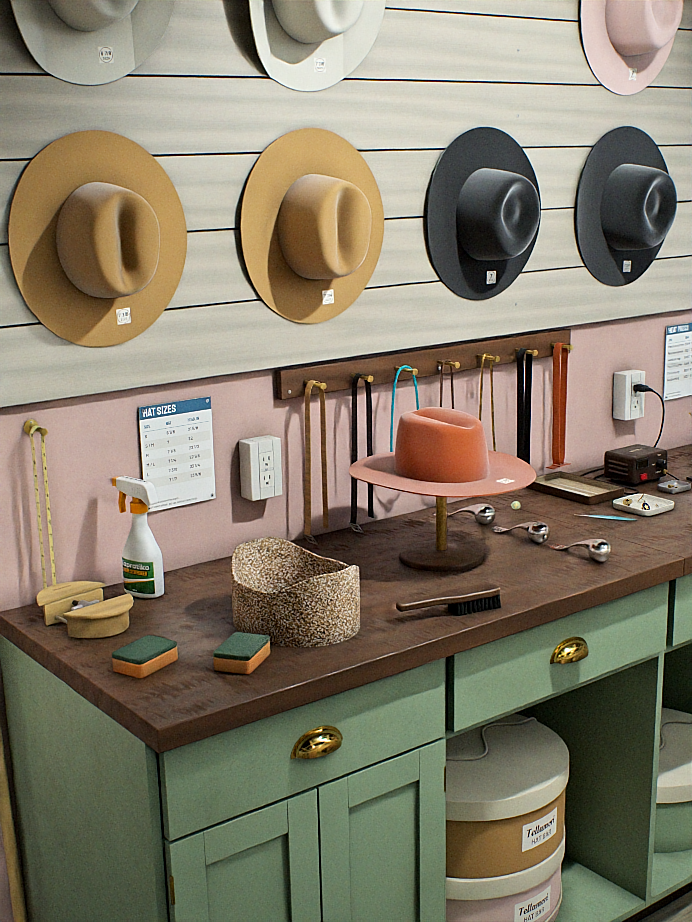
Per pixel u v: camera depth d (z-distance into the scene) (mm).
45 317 2210
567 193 2950
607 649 2444
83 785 2076
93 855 2095
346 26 2357
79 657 2067
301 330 2558
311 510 2687
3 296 2160
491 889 2519
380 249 2627
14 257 2146
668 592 2594
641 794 2687
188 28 2277
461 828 2494
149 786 1867
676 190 3188
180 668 2016
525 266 2911
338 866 2110
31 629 2194
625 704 2682
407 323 2725
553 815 2580
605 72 2948
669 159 3150
